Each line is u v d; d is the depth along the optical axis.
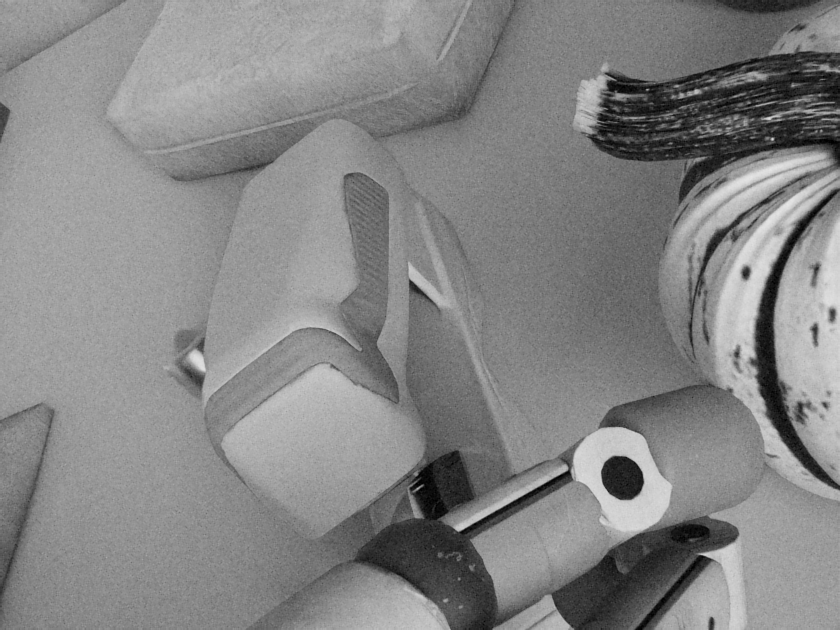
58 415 0.529
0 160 0.673
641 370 0.381
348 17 0.480
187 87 0.520
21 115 0.686
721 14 0.440
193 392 0.415
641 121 0.265
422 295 0.418
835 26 0.294
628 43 0.458
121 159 0.607
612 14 0.470
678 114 0.263
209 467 0.462
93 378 0.529
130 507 0.475
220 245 0.529
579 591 0.289
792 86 0.261
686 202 0.296
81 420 0.519
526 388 0.401
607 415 0.246
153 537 0.459
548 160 0.449
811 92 0.262
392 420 0.327
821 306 0.263
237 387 0.329
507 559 0.225
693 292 0.291
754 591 0.327
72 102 0.663
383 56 0.470
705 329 0.284
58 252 0.595
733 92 0.262
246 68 0.502
